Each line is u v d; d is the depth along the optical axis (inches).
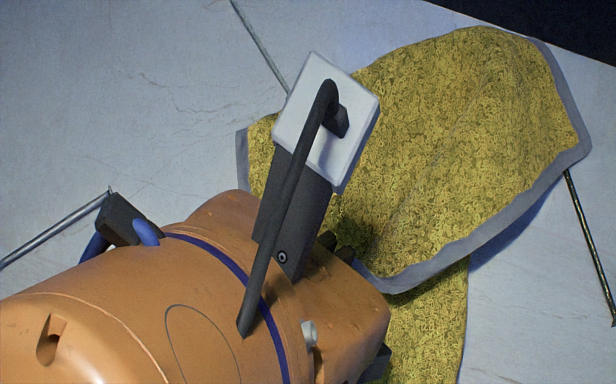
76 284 17.13
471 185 29.67
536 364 30.70
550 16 64.44
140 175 31.52
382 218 31.06
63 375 15.74
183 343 17.35
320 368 22.70
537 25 64.36
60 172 31.54
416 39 32.07
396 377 30.00
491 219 29.66
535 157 30.60
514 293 30.99
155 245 19.58
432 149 31.39
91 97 31.86
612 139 31.62
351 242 30.84
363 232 30.92
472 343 30.80
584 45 64.18
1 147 31.65
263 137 31.02
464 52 31.15
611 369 30.67
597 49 64.14
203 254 19.89
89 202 31.21
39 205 31.40
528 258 31.14
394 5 32.22
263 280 19.10
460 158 29.78
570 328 30.84
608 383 30.62
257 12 32.20
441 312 30.32
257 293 19.00
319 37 32.09
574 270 31.08
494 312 30.92
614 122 31.70
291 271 23.34
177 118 31.76
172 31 32.13
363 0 32.25
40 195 31.44
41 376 15.83
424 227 29.67
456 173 29.75
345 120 22.13
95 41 32.10
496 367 30.70
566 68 31.93
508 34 31.27
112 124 31.74
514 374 30.67
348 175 22.87
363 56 32.00
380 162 31.24
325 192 22.68
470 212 29.61
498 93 30.08
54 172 31.54
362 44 32.05
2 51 32.07
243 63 31.98
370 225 30.97
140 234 19.57
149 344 16.63
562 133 31.35
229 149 31.62
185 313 17.93
